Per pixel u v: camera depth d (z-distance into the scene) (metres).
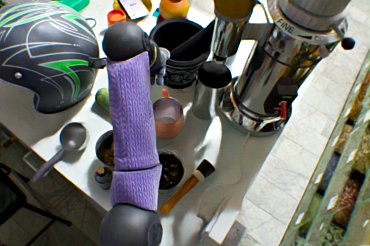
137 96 0.412
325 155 1.762
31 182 1.606
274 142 0.791
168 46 0.850
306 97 2.092
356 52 2.389
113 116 0.418
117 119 0.413
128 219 0.383
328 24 0.483
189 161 0.740
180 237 0.646
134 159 0.407
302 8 0.484
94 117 0.780
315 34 0.494
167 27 0.803
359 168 1.295
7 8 0.602
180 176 0.695
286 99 0.623
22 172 1.630
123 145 0.410
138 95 0.412
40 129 0.748
